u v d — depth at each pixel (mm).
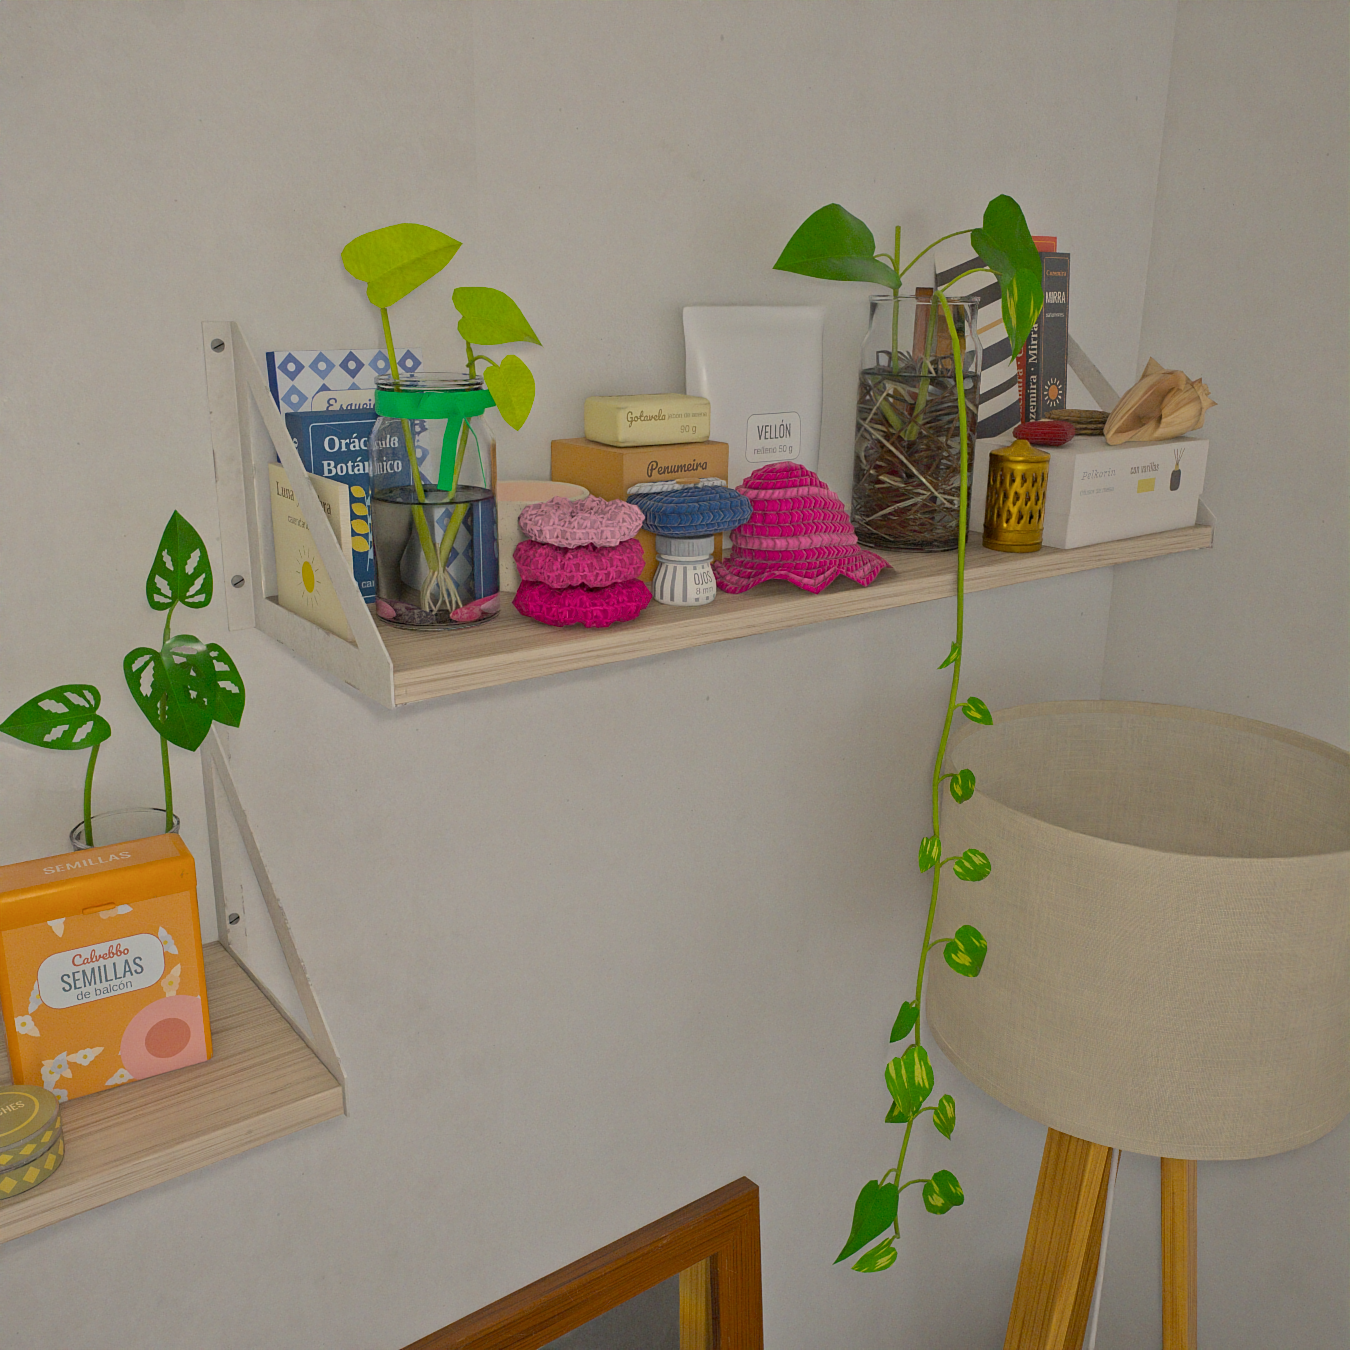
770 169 1000
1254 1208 1388
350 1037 960
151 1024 718
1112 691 1424
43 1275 861
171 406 778
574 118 891
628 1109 1151
